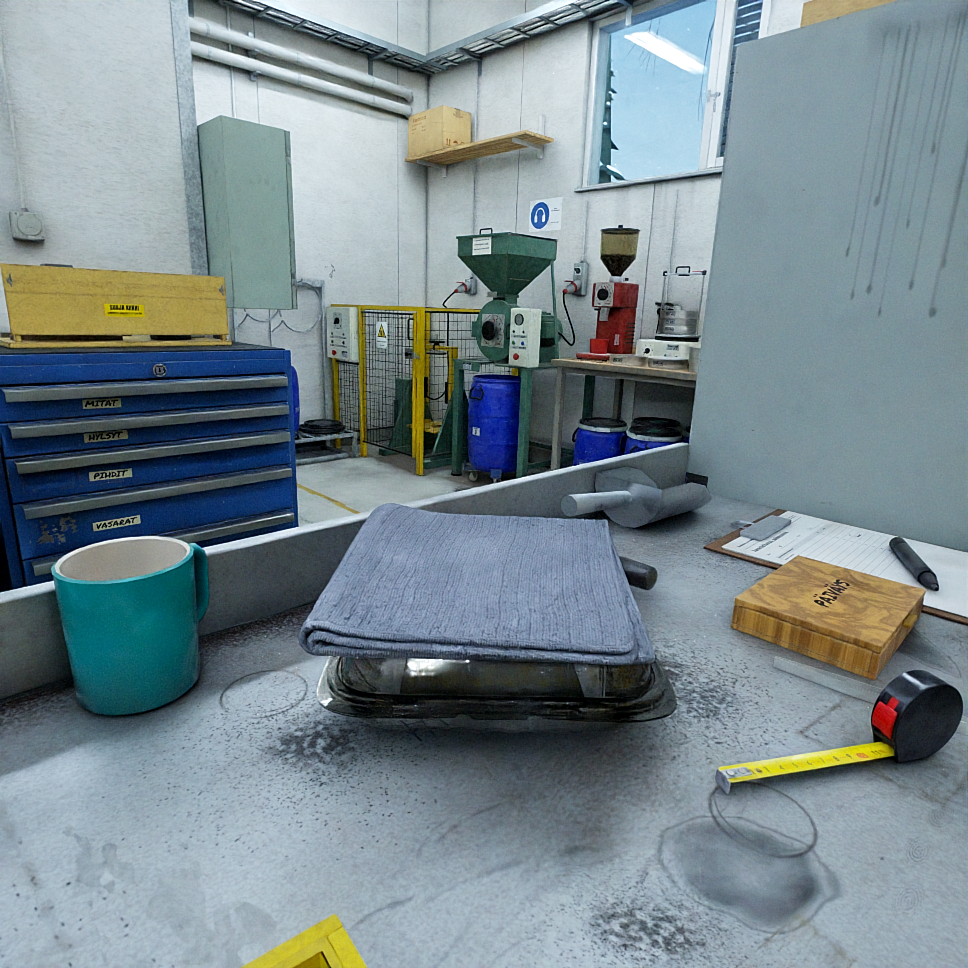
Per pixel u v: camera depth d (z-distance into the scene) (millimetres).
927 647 533
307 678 458
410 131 4889
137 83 1863
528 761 381
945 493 775
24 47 1676
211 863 305
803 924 284
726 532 802
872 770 384
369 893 292
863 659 483
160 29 1873
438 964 261
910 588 578
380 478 4305
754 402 926
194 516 1657
